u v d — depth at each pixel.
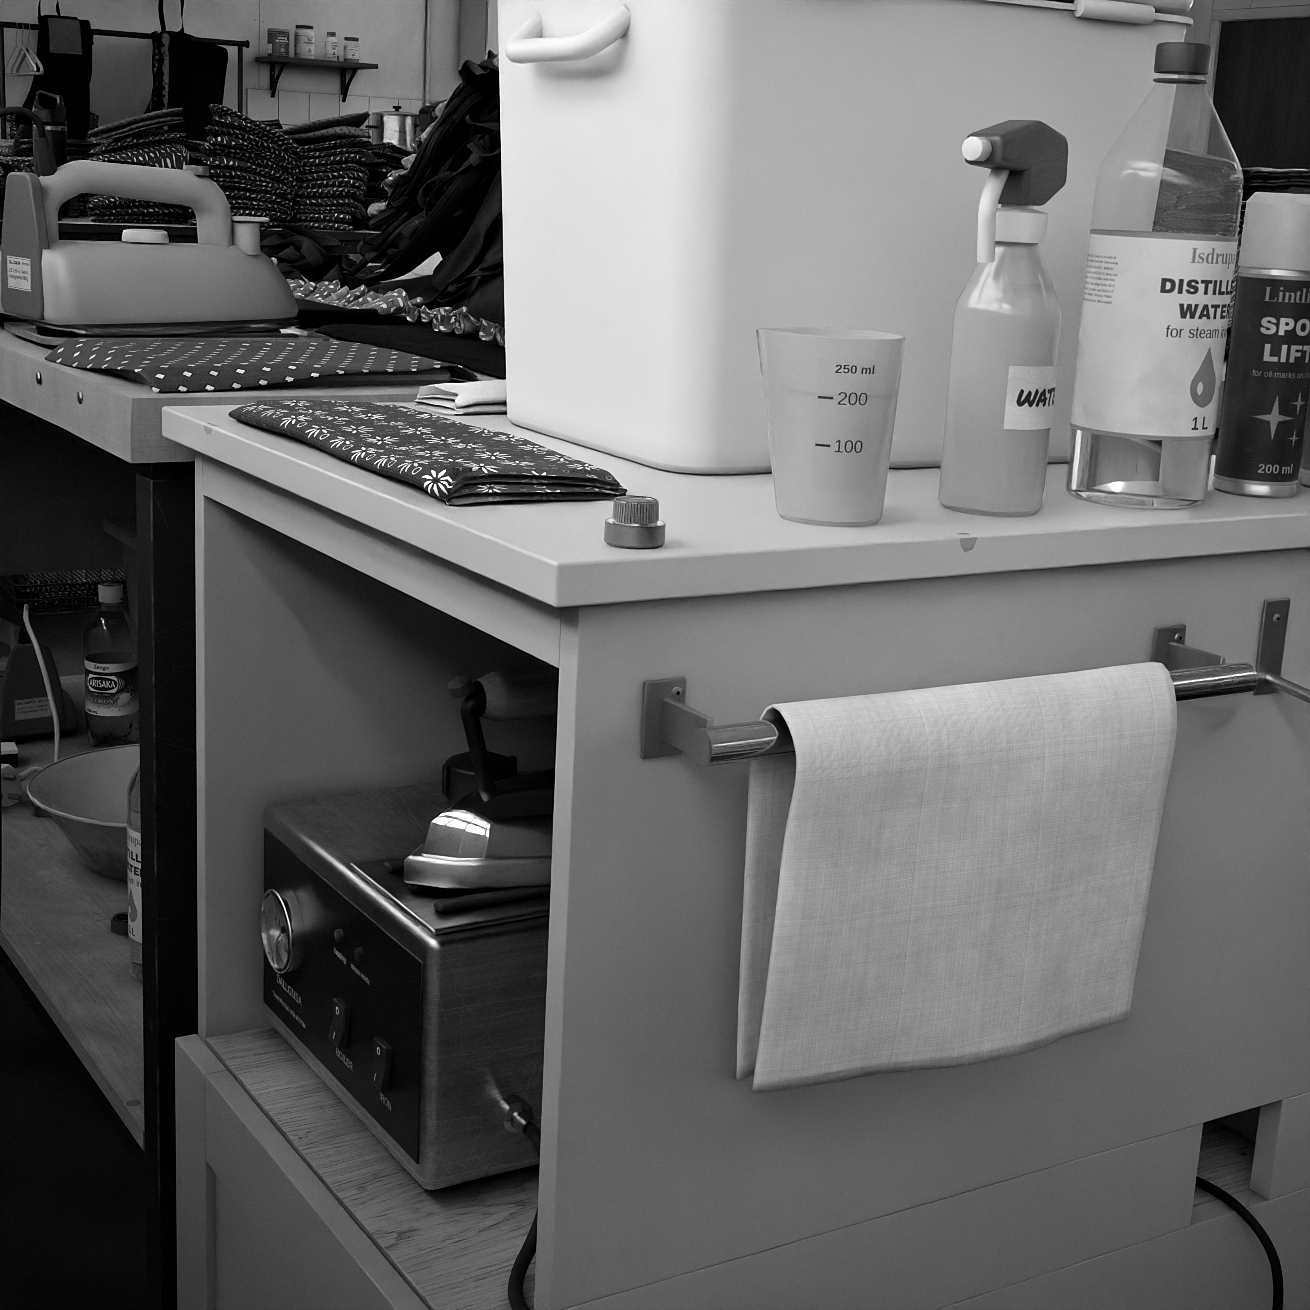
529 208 1.314
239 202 4.350
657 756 0.974
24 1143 2.125
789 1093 1.076
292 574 1.443
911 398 1.250
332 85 9.236
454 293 2.324
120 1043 1.768
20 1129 2.155
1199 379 1.130
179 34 8.503
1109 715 1.039
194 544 1.478
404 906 1.259
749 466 1.204
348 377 1.540
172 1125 1.580
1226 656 1.180
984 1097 1.158
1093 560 1.087
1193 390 1.130
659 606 0.957
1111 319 1.131
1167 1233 1.280
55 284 1.684
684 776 0.989
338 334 1.907
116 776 2.319
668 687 0.967
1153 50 1.269
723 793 1.004
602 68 1.204
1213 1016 1.252
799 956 0.964
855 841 0.961
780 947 0.958
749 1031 1.008
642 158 1.174
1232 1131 1.425
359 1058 1.329
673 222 1.154
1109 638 1.125
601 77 1.207
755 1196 1.080
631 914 0.991
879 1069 1.012
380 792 1.495
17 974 1.979
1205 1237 1.301
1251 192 4.531
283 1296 1.352
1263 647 1.193
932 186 1.213
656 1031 1.017
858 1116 1.108
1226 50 10.273
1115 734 1.042
